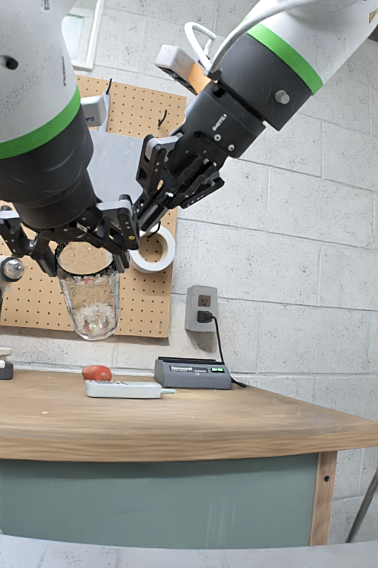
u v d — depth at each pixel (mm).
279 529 661
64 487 558
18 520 533
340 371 1380
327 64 406
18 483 538
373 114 1519
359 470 1386
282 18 384
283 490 668
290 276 1341
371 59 1549
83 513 563
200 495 622
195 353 1220
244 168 1318
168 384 965
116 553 236
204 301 1181
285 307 1330
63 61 295
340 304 1397
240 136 442
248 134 445
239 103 424
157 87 1244
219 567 229
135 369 1165
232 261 1280
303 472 683
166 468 609
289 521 668
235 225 1292
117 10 1223
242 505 643
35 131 302
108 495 577
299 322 1341
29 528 536
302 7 352
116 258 486
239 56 405
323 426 644
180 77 478
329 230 1405
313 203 1392
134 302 1151
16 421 530
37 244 452
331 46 393
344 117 1470
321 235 1392
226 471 639
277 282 1324
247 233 1303
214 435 579
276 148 1361
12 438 493
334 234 1410
